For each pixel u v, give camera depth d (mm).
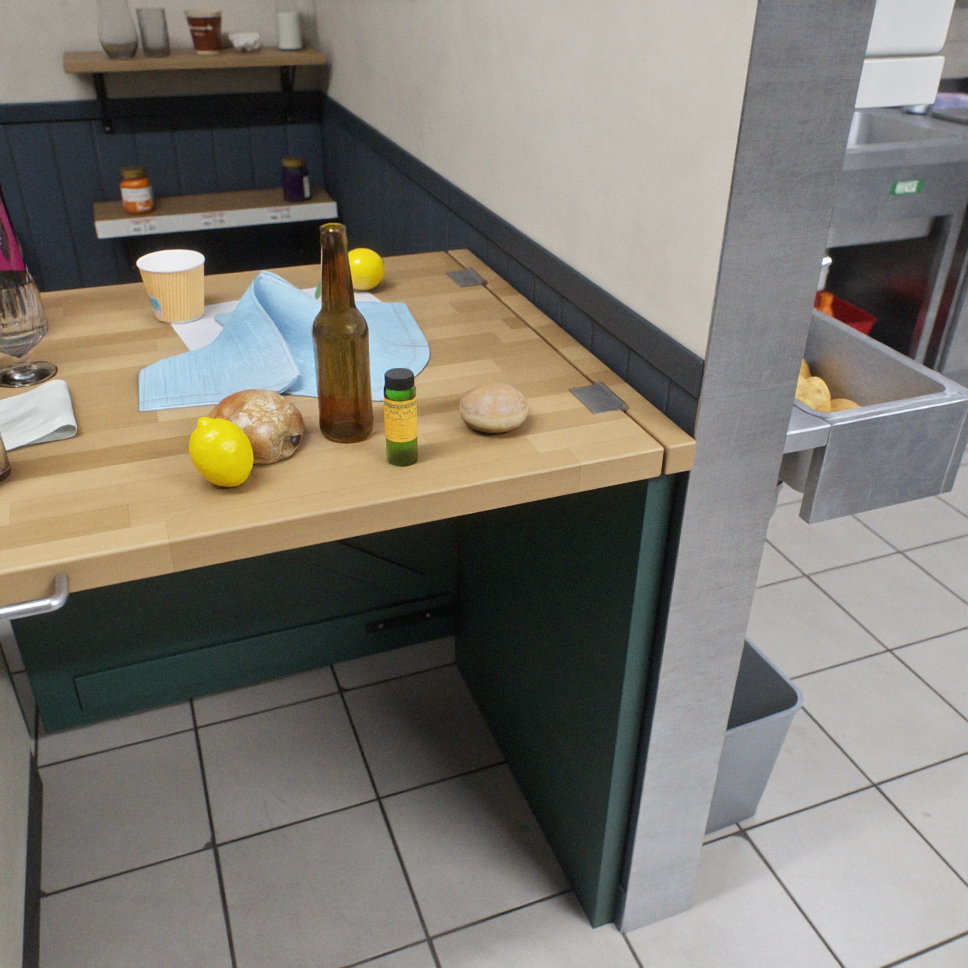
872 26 886
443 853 1647
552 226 1299
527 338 1279
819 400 1323
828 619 2214
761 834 1690
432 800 1745
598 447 1019
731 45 869
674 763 1336
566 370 1191
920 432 1225
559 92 1209
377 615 1864
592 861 1473
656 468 1031
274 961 1474
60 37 2240
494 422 1016
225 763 1814
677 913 1552
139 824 1691
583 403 1108
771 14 824
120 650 1697
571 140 1201
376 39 1932
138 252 2546
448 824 1700
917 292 3013
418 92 1739
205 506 907
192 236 2576
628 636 1203
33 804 1644
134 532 868
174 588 1674
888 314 3147
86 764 1808
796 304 998
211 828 1688
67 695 1704
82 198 2431
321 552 1741
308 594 1787
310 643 1838
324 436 1032
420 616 1905
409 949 1493
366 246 2329
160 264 1323
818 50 859
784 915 1553
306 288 1438
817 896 1584
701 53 913
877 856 1654
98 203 2434
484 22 1395
